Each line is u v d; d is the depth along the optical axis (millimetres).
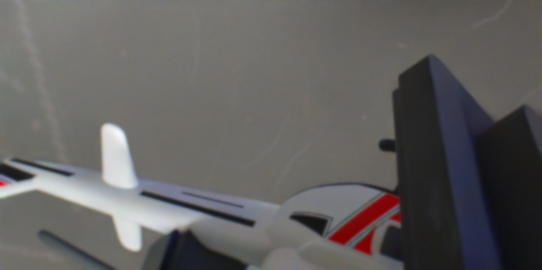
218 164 216
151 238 219
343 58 215
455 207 61
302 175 226
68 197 106
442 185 65
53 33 187
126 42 194
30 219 205
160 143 208
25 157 198
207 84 206
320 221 93
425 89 81
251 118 214
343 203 95
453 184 65
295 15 206
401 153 76
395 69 222
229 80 207
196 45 200
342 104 221
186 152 211
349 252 89
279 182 225
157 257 96
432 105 77
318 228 92
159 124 206
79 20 188
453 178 66
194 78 204
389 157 234
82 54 192
